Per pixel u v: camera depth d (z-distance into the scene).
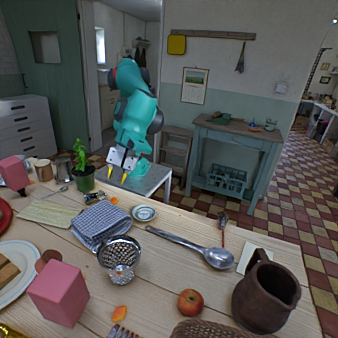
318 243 1.676
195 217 0.804
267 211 2.055
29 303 0.463
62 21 2.080
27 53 2.367
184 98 2.048
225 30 1.606
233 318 0.471
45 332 0.415
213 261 0.623
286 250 0.669
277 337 0.438
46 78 2.485
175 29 1.761
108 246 0.537
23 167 0.767
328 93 5.390
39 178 0.925
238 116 1.914
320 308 1.191
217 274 0.582
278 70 1.587
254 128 1.673
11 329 0.402
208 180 2.032
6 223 0.662
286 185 2.542
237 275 0.580
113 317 0.449
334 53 4.958
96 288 0.517
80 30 2.139
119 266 0.585
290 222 1.911
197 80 1.907
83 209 0.795
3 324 0.411
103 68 4.086
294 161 3.259
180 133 2.093
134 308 0.480
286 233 1.774
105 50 3.965
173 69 1.953
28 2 2.065
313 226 1.870
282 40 1.478
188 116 2.127
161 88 2.099
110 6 3.699
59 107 2.665
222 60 1.734
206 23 1.637
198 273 0.583
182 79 1.966
